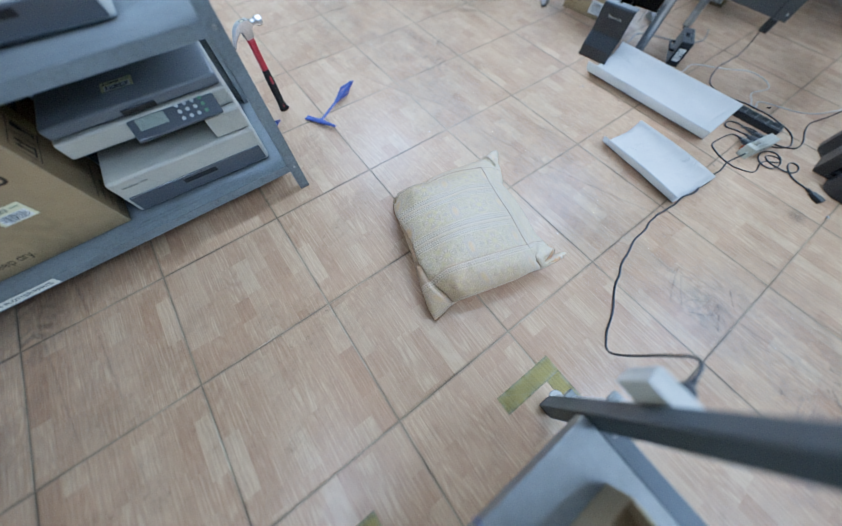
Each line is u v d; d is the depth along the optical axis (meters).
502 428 0.697
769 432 0.252
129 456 0.668
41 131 0.615
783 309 0.834
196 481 0.648
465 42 1.446
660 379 0.384
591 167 1.076
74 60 0.494
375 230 0.947
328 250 0.913
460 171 0.908
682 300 0.845
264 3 1.611
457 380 0.745
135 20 0.549
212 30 0.569
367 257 0.903
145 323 0.807
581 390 0.736
